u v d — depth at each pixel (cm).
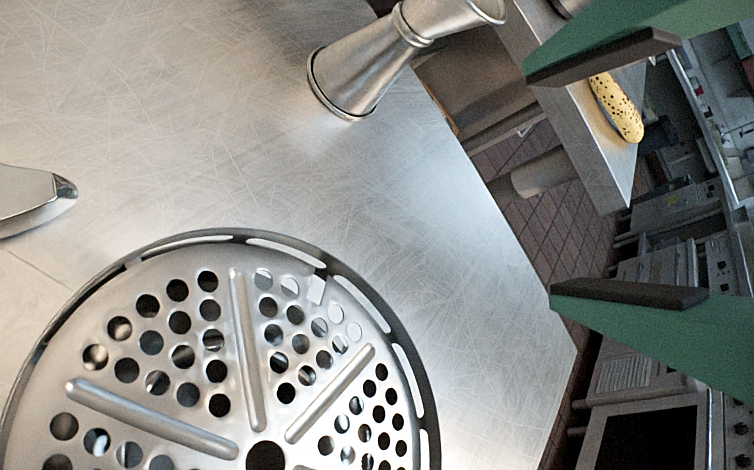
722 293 196.7
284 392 11.9
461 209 28.8
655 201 322.3
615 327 7.7
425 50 118.2
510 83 137.4
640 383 181.8
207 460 7.7
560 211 264.8
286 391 11.8
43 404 6.2
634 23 6.2
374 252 22.4
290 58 22.4
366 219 22.7
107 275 7.8
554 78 8.7
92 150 14.4
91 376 6.8
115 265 7.4
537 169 59.5
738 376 5.4
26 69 13.3
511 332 28.7
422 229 25.5
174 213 16.0
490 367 26.1
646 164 519.3
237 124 19.1
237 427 8.3
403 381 11.7
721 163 428.8
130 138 15.5
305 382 11.0
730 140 466.3
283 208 19.5
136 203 15.1
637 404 175.1
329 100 23.0
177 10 18.4
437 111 30.5
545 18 53.0
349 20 27.0
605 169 50.7
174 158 16.6
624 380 189.5
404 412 11.4
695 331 6.0
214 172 17.6
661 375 177.2
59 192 11.8
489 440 24.1
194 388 13.4
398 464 10.7
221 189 17.6
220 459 7.8
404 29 19.7
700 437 140.3
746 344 5.2
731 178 486.0
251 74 20.4
